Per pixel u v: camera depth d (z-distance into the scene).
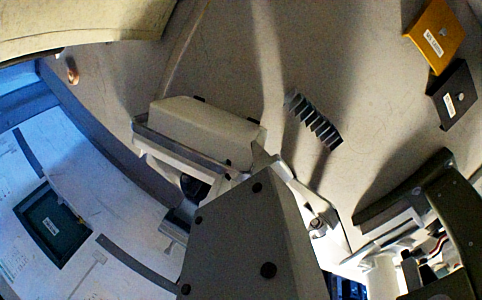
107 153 1.976
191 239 0.092
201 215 0.105
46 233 0.940
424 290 0.104
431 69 0.145
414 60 0.151
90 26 0.101
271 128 0.265
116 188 1.787
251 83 0.237
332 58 0.191
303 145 0.266
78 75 0.314
